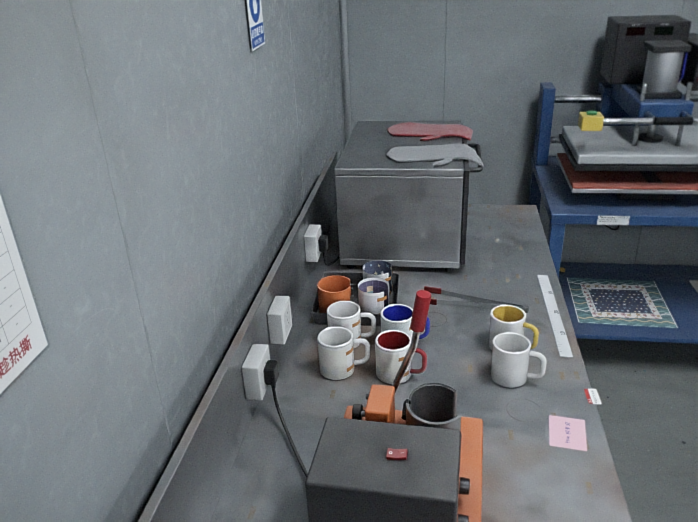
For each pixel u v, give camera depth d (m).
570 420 1.316
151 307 1.068
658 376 2.668
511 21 2.741
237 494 1.180
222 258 1.407
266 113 1.719
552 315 1.667
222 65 1.372
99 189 0.896
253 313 1.365
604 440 1.262
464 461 1.175
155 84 1.059
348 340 1.488
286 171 1.955
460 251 1.889
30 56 0.740
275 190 1.834
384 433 1.066
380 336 1.456
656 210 2.332
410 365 1.445
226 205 1.423
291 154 2.013
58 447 0.817
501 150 3.008
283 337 1.475
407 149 1.886
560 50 2.766
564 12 2.695
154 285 1.077
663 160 2.242
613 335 2.568
